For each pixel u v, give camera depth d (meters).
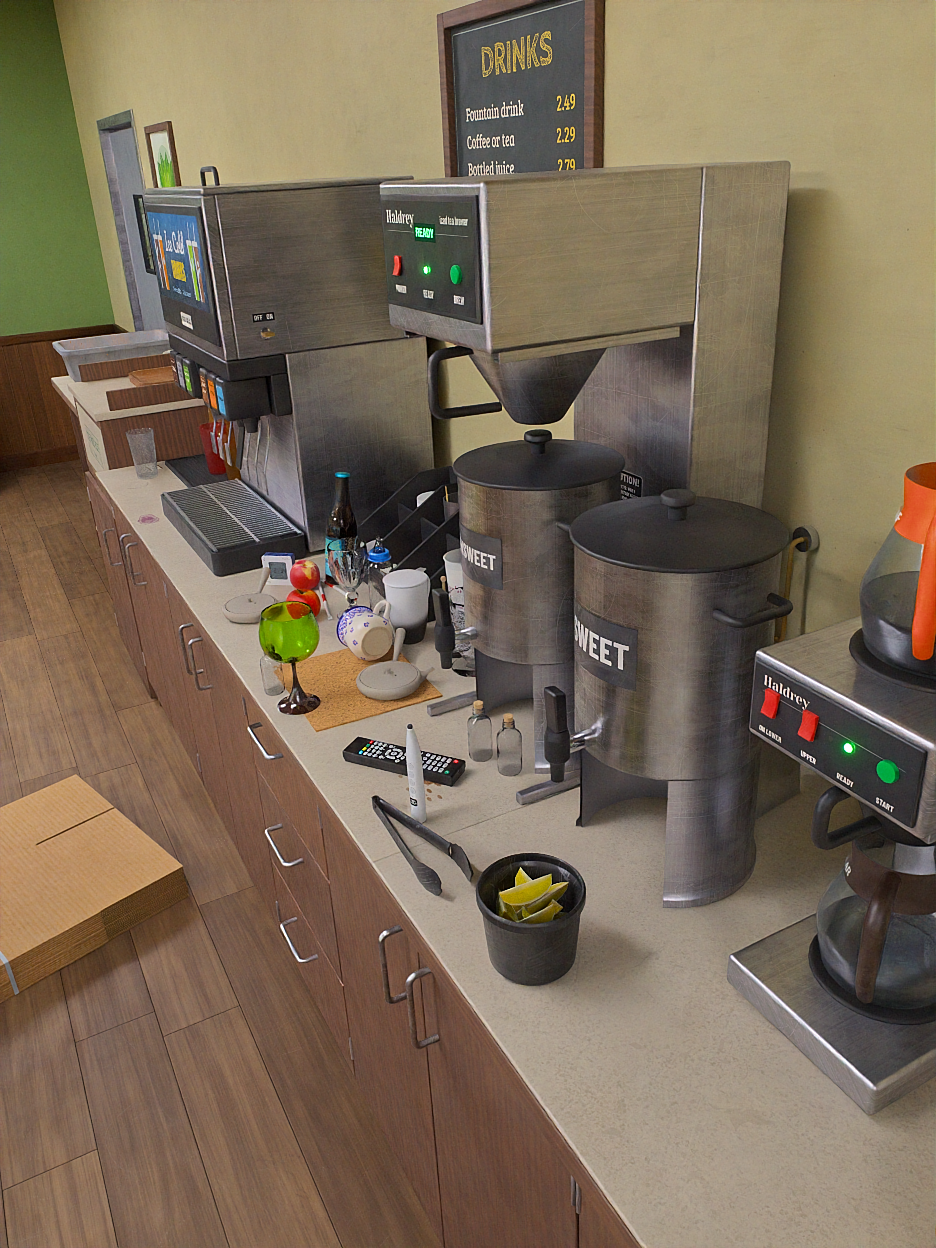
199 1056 2.200
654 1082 1.030
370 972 1.667
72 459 6.915
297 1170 1.938
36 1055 2.224
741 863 1.288
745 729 1.183
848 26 1.248
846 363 1.376
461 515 1.469
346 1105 2.066
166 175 4.493
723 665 1.125
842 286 1.351
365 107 2.525
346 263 2.242
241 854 2.632
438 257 1.242
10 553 5.247
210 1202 1.887
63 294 6.527
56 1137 2.031
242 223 2.107
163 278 2.516
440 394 2.537
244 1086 2.122
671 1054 1.061
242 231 2.113
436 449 2.639
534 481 1.365
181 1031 2.266
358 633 1.877
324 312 2.259
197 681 2.367
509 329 1.197
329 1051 2.194
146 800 3.111
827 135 1.314
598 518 1.207
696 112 1.513
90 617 4.430
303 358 2.274
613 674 1.163
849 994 1.056
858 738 0.855
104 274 6.599
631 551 1.106
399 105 2.360
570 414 2.024
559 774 1.221
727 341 1.361
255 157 3.368
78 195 6.364
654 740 1.169
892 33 1.197
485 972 1.181
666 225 1.248
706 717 1.150
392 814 1.454
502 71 1.937
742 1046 1.066
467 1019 1.156
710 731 1.159
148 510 2.874
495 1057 1.100
